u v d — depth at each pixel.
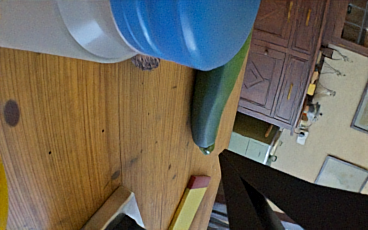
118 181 0.237
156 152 0.287
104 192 0.222
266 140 2.208
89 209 0.209
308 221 0.052
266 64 1.934
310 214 0.053
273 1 1.711
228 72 0.273
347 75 2.048
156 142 0.280
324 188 0.054
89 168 0.194
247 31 0.056
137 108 0.228
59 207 0.174
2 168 0.073
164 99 0.264
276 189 0.065
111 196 0.230
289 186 0.062
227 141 0.563
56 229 0.176
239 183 0.075
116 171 0.230
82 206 0.199
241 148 2.296
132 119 0.226
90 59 0.057
